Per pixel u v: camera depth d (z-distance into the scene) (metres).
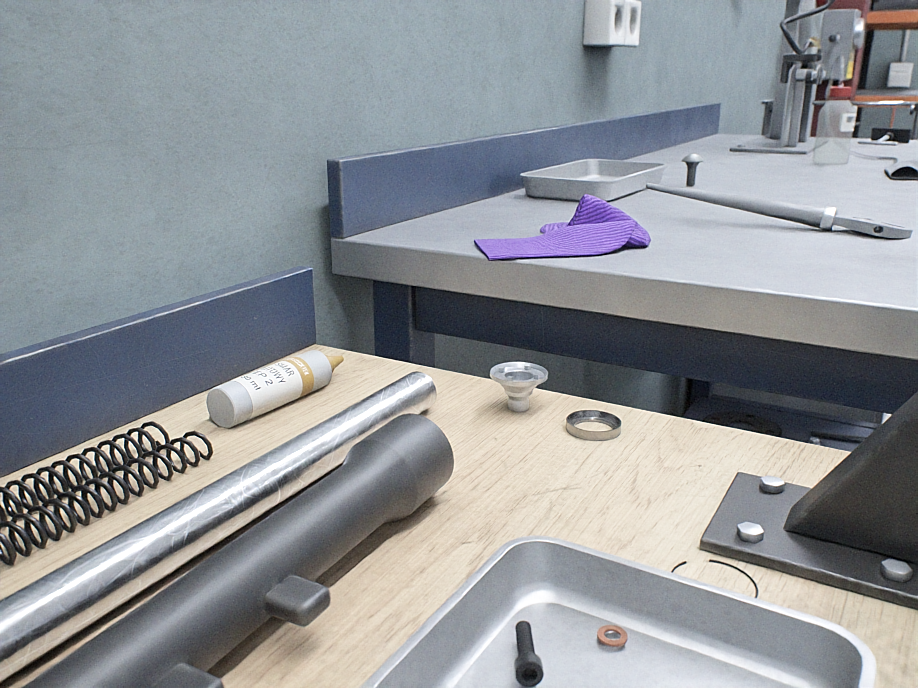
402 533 0.509
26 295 0.611
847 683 0.370
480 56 1.128
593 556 0.434
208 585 0.387
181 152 0.713
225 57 0.740
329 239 0.905
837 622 0.431
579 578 0.440
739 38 2.379
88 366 0.623
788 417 2.187
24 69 0.586
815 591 0.456
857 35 2.830
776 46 2.849
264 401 0.668
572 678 0.388
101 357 0.632
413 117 1.010
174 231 0.719
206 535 0.476
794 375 0.714
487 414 0.683
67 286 0.639
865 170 1.428
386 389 0.648
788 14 1.864
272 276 0.794
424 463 0.511
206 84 0.726
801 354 0.707
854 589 0.454
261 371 0.683
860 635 0.422
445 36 1.045
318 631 0.422
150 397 0.678
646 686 0.384
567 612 0.434
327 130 0.874
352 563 0.479
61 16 0.603
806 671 0.387
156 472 0.555
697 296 0.699
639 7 1.498
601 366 1.771
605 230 0.820
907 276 0.715
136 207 0.682
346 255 0.871
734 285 0.686
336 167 0.847
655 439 0.638
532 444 0.629
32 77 0.591
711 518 0.515
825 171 1.418
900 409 0.475
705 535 0.494
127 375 0.655
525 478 0.577
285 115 0.816
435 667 0.381
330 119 0.876
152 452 0.565
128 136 0.665
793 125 1.738
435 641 0.381
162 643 0.357
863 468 0.466
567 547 0.441
